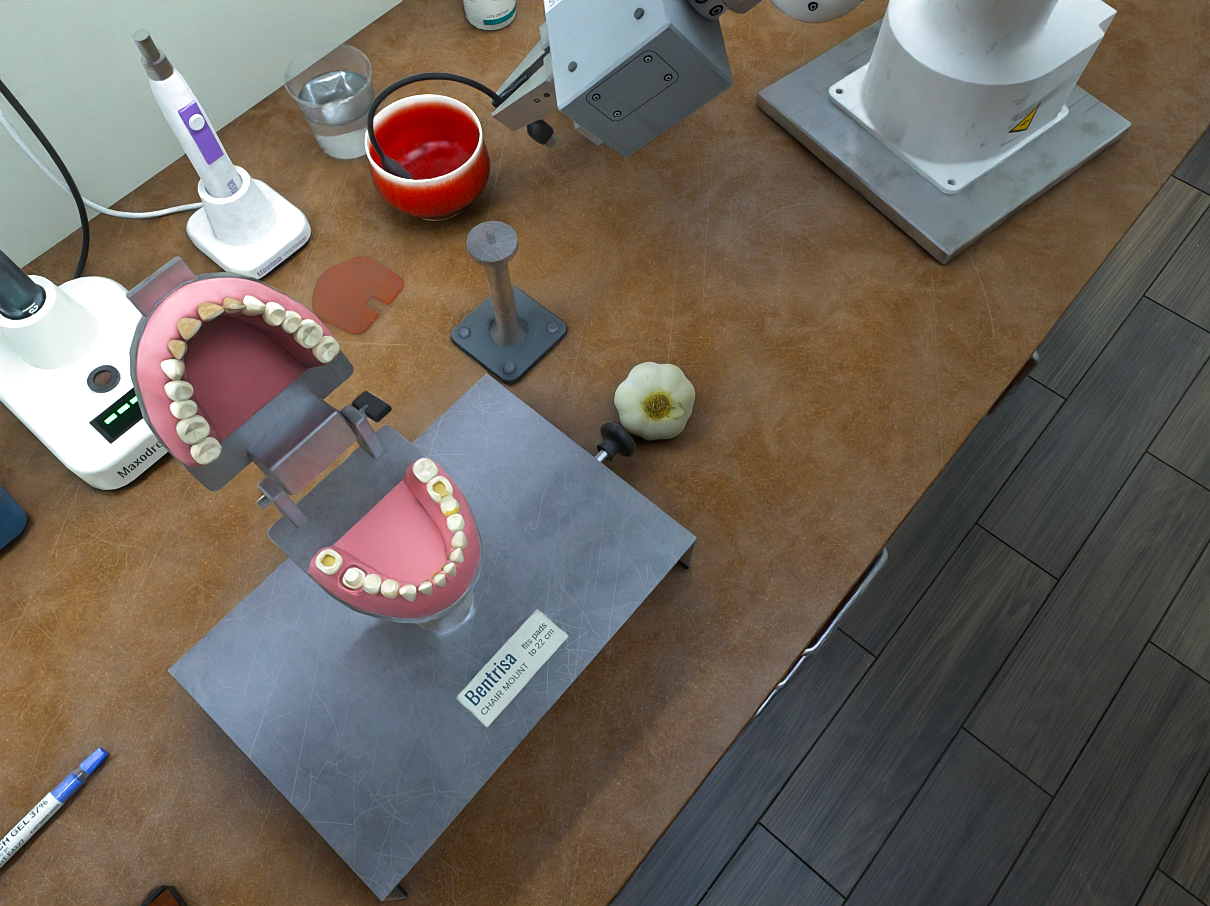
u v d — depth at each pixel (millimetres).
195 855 455
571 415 566
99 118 601
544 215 639
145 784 471
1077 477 1507
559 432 505
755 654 498
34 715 487
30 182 591
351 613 459
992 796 1286
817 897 1230
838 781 1296
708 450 555
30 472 551
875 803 1282
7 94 484
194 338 336
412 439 560
